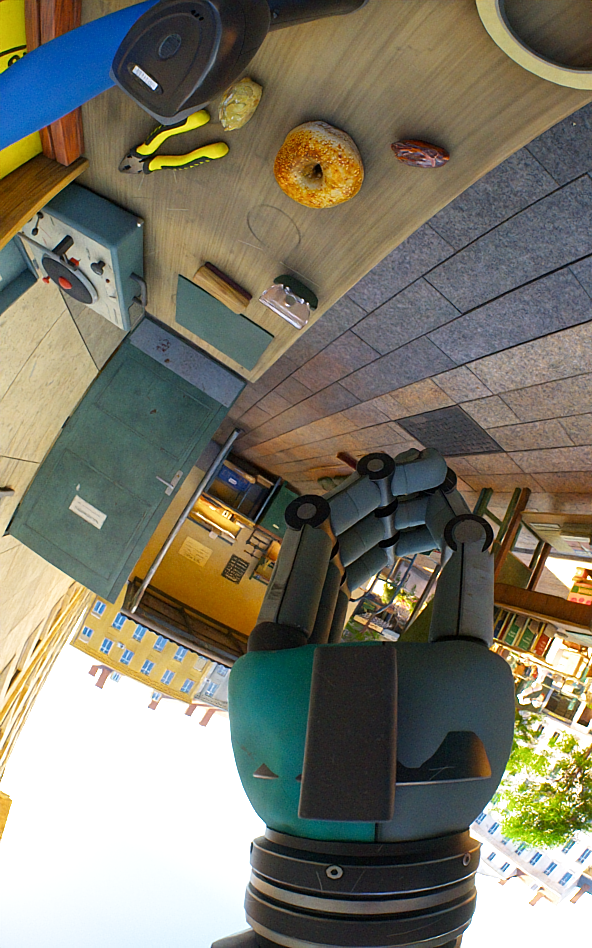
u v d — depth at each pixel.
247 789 0.077
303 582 0.106
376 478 0.128
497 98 0.156
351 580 0.150
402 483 0.130
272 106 0.243
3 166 0.300
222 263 0.529
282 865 0.054
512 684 0.082
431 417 2.177
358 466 0.134
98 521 2.748
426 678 0.075
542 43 0.095
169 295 0.709
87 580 2.697
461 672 0.078
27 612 4.822
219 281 0.547
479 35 0.113
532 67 0.108
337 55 0.172
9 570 2.991
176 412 2.992
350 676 0.059
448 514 0.133
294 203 0.359
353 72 0.184
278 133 0.273
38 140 0.311
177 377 3.000
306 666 0.083
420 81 0.171
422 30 0.127
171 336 2.987
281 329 0.634
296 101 0.230
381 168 0.270
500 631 1.864
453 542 0.124
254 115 0.259
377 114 0.217
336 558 0.134
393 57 0.159
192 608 6.294
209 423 3.078
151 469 2.913
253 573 6.667
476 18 0.100
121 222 0.469
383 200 0.305
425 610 2.320
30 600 4.700
